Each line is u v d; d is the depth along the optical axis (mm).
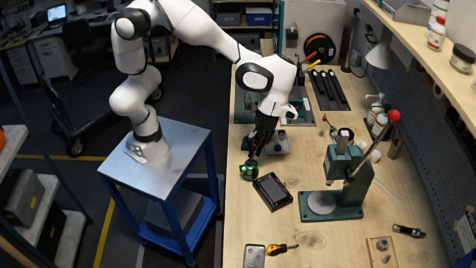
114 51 893
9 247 969
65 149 2430
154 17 765
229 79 3150
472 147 622
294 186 1030
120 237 1819
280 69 822
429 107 925
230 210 965
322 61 1757
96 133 2579
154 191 1132
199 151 1320
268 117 899
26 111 2908
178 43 3440
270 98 866
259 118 914
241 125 1266
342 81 1513
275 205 941
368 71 1564
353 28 1403
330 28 1673
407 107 1099
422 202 940
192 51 3659
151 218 1576
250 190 1023
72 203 2002
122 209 1414
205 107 2807
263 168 1093
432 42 653
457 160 751
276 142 1154
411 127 1071
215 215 1898
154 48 3094
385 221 900
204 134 1363
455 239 715
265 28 3303
